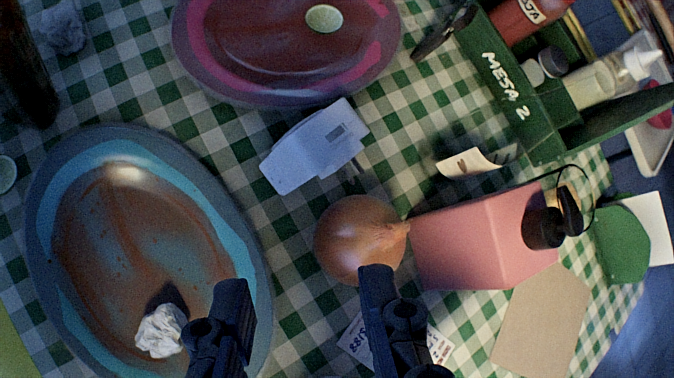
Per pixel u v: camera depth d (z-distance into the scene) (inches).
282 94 15.80
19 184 11.91
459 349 17.41
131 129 13.26
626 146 78.17
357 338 15.69
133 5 14.77
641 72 17.18
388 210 14.08
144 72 14.53
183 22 14.76
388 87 18.61
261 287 14.03
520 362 18.58
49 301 11.07
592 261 22.27
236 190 15.12
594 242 22.55
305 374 14.67
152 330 11.54
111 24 14.28
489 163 15.16
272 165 14.20
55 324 10.96
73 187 12.39
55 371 11.14
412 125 18.69
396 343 4.84
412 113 18.83
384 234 12.91
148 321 11.58
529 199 13.73
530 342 19.05
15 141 12.07
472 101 20.50
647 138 27.09
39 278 11.07
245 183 15.30
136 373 11.86
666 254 19.92
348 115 13.42
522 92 19.54
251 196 15.29
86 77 13.58
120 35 14.37
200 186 13.96
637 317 69.93
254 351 13.48
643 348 69.82
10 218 11.56
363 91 18.05
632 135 25.23
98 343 11.62
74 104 13.24
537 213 12.62
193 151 14.76
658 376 71.93
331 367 15.10
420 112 19.02
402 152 18.19
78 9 13.79
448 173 17.09
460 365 17.27
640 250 20.04
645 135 27.01
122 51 14.31
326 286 15.70
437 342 16.99
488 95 21.08
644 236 19.59
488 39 19.42
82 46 13.55
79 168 12.48
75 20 12.61
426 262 16.57
